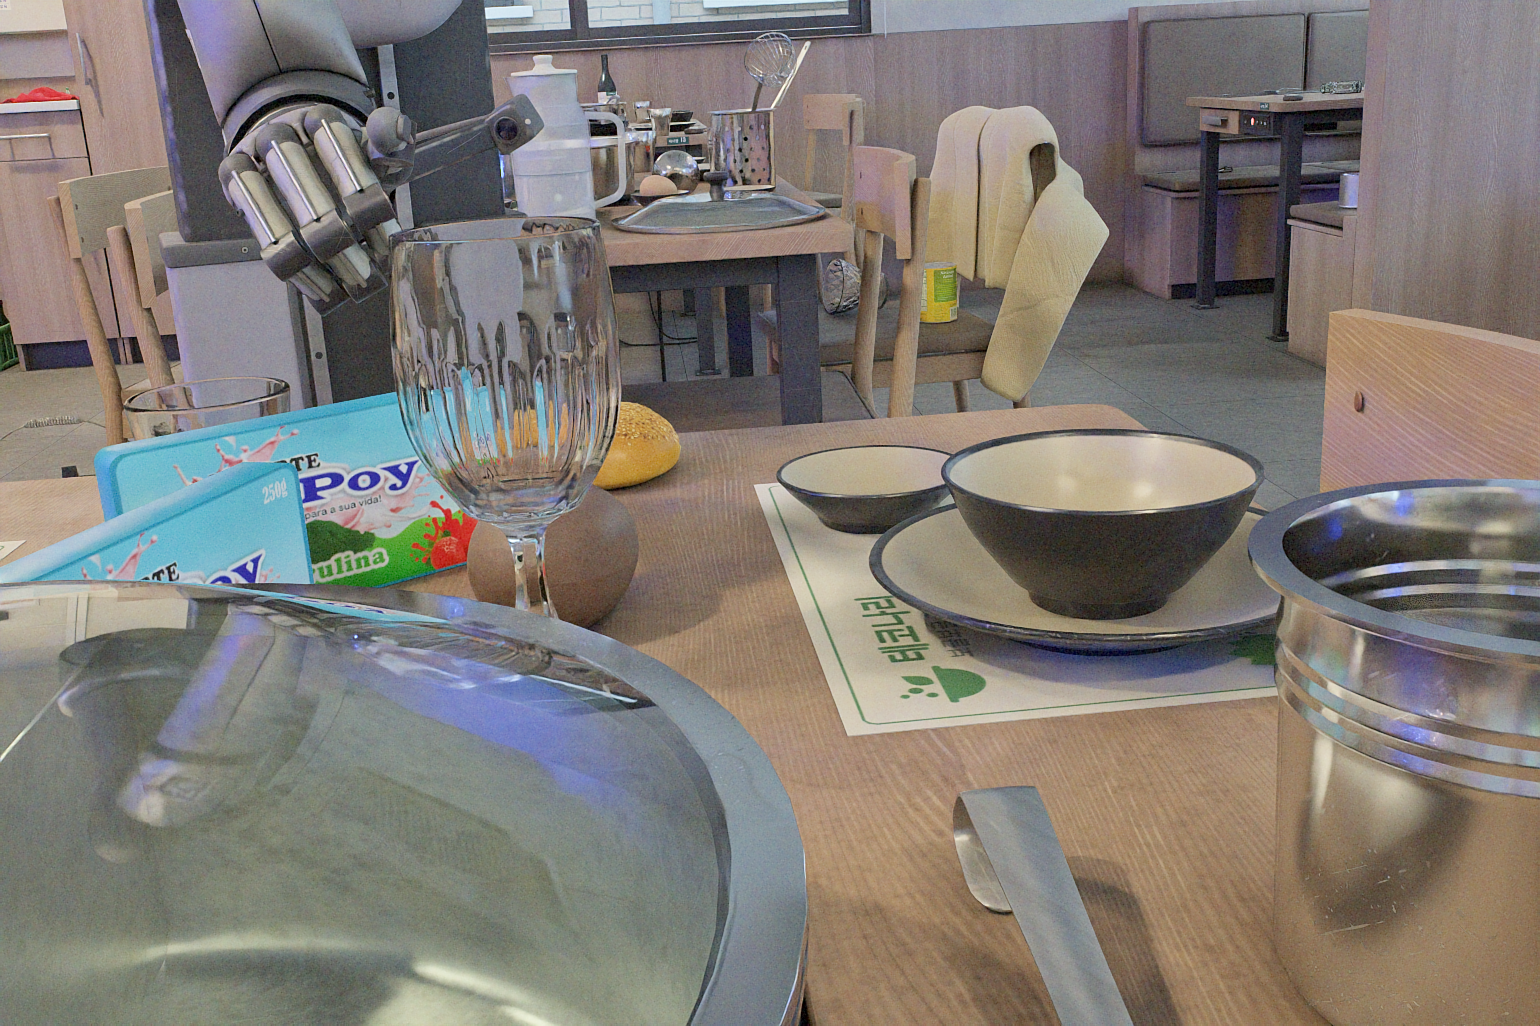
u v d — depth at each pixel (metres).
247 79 0.641
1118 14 5.809
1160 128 5.745
